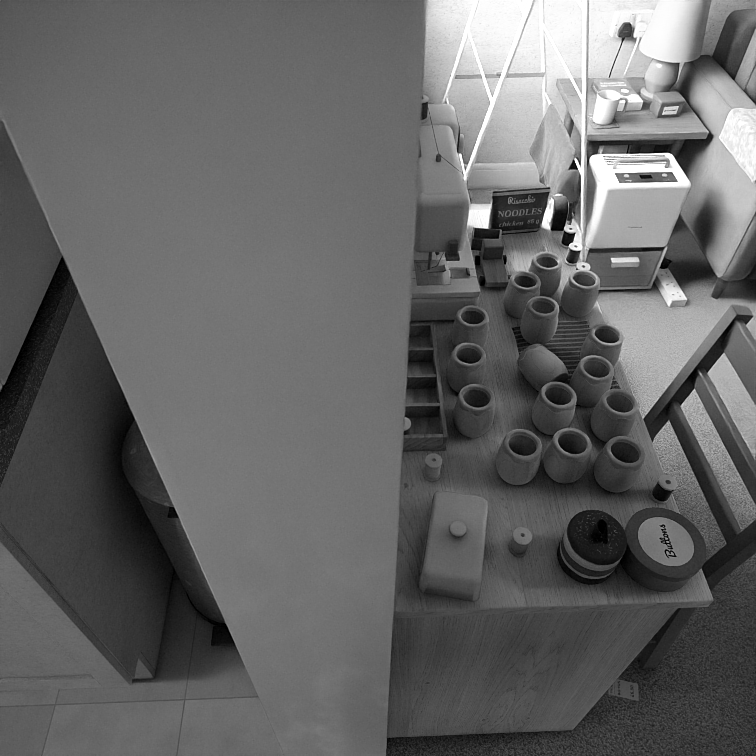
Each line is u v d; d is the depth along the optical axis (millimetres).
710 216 2406
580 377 1155
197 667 1610
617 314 2449
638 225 2301
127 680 1414
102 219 322
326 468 492
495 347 1302
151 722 1528
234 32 260
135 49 263
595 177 2262
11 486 964
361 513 543
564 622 1016
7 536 957
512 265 1472
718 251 2362
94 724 1525
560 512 1057
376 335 389
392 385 423
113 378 1377
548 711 1390
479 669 1168
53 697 1564
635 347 2335
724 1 2461
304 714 976
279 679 852
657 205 2242
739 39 2409
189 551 1365
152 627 1585
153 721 1530
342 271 352
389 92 280
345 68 272
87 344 1249
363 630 736
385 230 333
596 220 2284
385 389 426
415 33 262
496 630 1030
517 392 1225
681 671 1603
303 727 1030
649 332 2385
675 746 1495
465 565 936
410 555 1007
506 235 1546
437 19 2471
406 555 1007
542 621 1009
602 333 1241
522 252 1504
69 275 1186
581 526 956
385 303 370
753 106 2268
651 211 2259
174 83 274
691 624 1680
